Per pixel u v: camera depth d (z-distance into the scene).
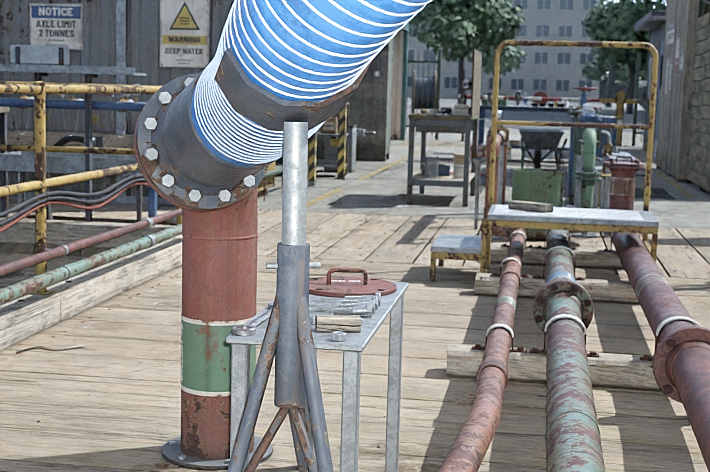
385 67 16.880
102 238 5.493
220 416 3.295
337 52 1.834
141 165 2.829
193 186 2.827
